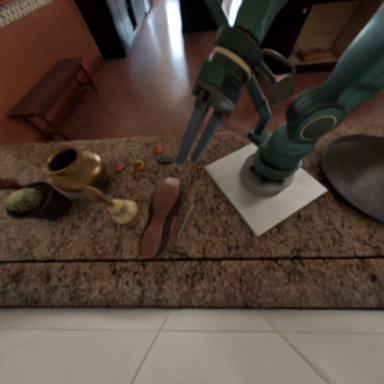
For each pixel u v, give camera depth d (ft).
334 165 1.411
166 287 1.024
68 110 6.783
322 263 1.036
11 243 1.247
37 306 1.018
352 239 1.099
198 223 1.231
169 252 1.134
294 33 6.449
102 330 0.705
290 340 0.603
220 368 0.463
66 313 0.916
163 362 0.492
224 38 0.477
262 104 1.031
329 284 0.976
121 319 0.820
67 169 1.097
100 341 0.616
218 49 0.511
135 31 12.520
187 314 0.875
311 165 1.444
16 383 0.419
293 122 0.726
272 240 1.131
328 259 1.049
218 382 0.413
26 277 1.110
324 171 1.319
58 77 6.129
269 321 0.771
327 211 1.213
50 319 0.834
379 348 0.546
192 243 1.156
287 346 0.565
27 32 5.755
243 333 0.661
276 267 1.042
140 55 10.340
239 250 1.110
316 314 0.849
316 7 6.603
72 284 1.069
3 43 5.017
